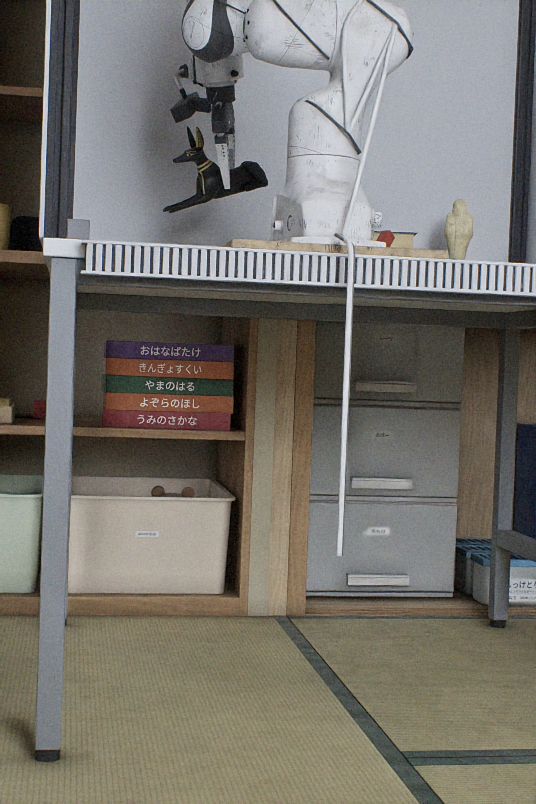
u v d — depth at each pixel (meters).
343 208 1.662
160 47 2.437
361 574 2.802
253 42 1.737
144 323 3.011
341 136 1.733
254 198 2.479
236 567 2.635
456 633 2.477
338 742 1.723
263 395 2.569
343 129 1.724
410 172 2.530
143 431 2.533
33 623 2.421
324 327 2.788
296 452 2.585
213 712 1.848
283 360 2.573
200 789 1.511
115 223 2.435
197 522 2.581
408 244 2.248
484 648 2.350
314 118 1.730
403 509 2.835
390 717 1.857
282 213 1.749
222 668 2.119
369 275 1.600
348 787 1.539
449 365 2.842
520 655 2.303
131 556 2.563
